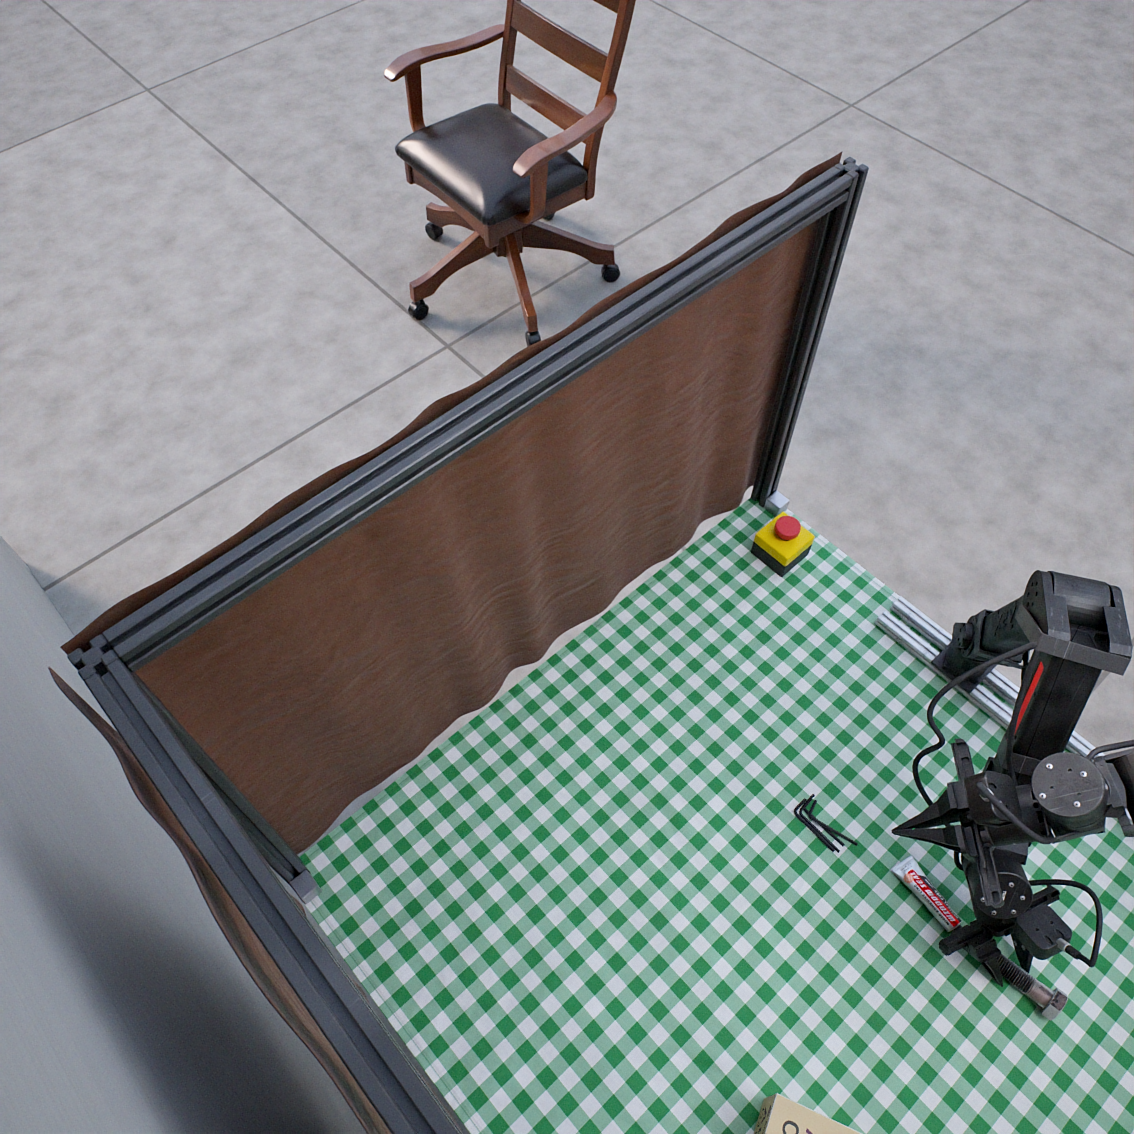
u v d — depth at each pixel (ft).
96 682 2.347
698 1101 3.621
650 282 3.152
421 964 3.905
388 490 2.749
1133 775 2.932
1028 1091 3.625
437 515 3.219
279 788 3.694
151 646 2.471
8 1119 1.473
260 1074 3.208
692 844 4.170
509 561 3.816
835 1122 3.340
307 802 3.940
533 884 4.081
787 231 3.383
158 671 2.757
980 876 3.112
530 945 3.942
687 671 4.640
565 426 3.412
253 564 2.538
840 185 3.433
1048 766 2.892
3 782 2.785
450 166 8.614
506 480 3.385
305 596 3.008
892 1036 3.738
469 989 3.850
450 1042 3.742
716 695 4.567
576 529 4.022
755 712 4.516
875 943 3.932
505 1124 3.584
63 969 2.165
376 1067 1.890
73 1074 1.815
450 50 8.845
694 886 4.069
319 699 3.461
